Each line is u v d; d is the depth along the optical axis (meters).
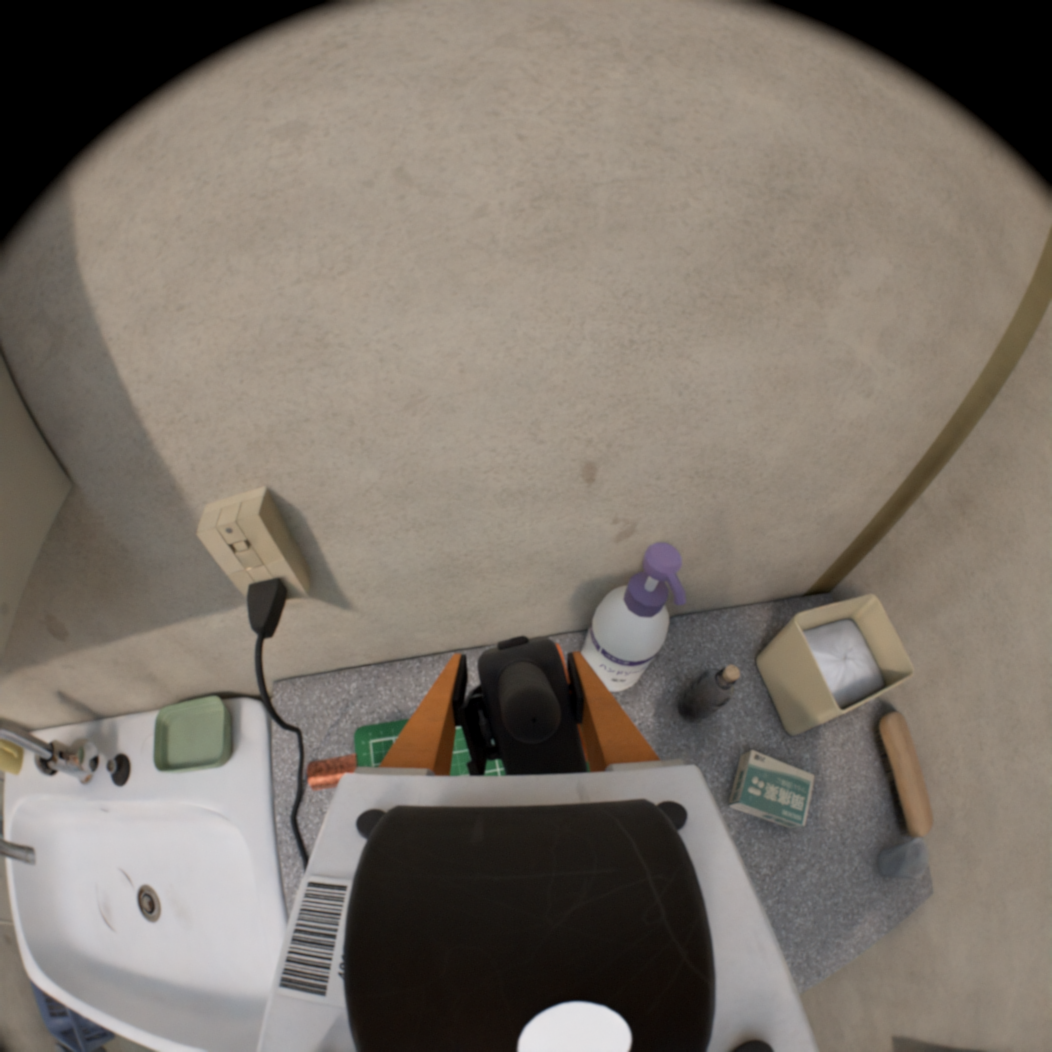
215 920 0.409
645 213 0.125
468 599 0.398
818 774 0.441
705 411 0.251
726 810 0.417
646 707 0.463
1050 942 0.138
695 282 0.163
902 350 0.194
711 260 0.150
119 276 0.062
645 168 0.101
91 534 0.178
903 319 0.168
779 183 0.099
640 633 0.367
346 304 0.142
